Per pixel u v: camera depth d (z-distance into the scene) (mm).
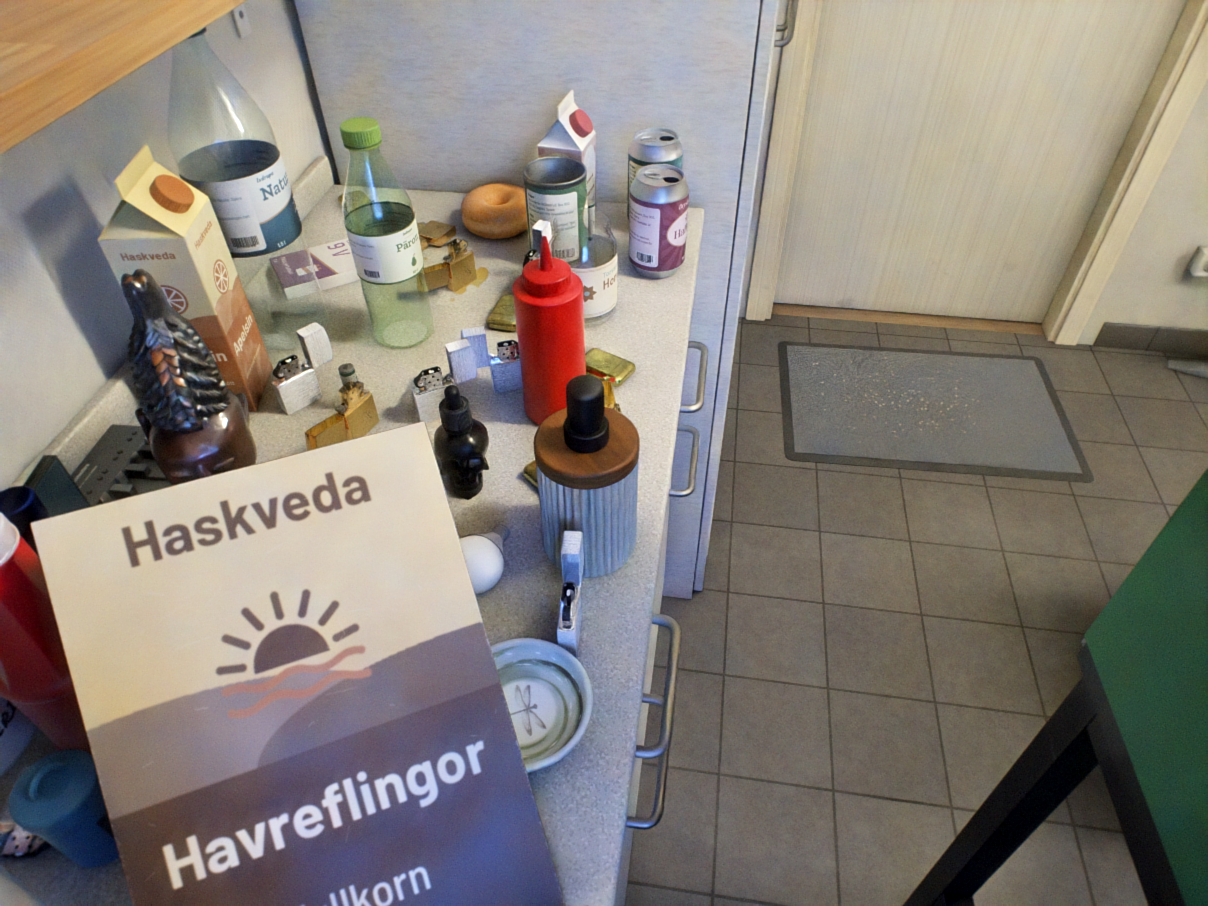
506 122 1041
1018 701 1525
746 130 1034
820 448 2016
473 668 453
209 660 421
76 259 700
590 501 567
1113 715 694
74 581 411
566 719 533
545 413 743
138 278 394
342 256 949
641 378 806
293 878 419
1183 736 592
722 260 1132
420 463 459
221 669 422
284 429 756
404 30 980
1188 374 2222
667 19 927
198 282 671
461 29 969
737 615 1669
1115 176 2028
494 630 595
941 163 2109
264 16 942
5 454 648
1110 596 1695
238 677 424
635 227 898
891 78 1985
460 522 671
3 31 441
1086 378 2214
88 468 681
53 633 457
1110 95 1937
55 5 475
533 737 526
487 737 450
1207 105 1849
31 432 671
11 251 635
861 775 1425
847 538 1814
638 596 616
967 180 2130
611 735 536
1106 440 2036
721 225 1095
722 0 905
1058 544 1796
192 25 500
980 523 1842
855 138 2098
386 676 441
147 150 656
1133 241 2095
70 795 436
